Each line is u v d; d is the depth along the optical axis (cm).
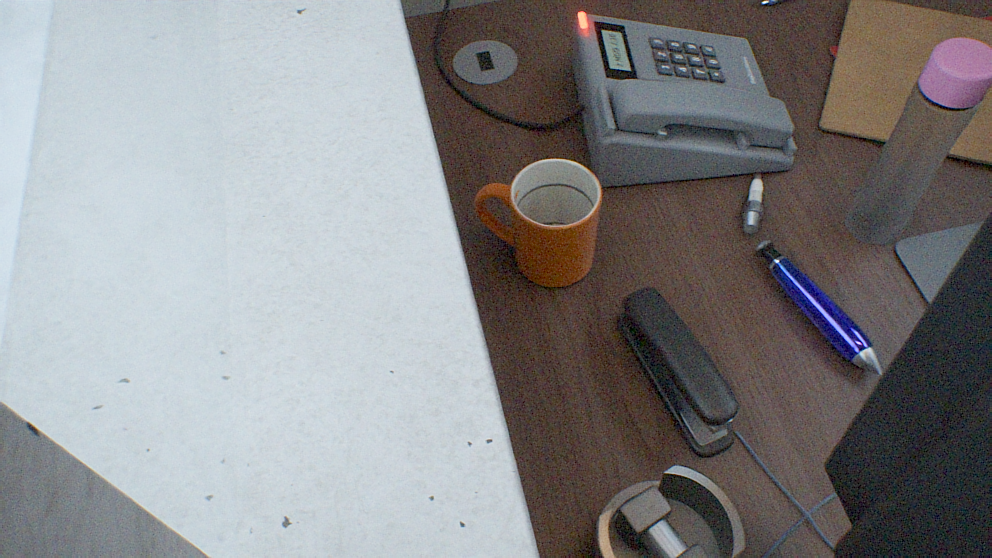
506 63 90.9
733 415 60.0
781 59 89.6
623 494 60.1
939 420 36.4
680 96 74.0
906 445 40.1
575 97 87.6
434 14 96.7
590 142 80.7
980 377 32.4
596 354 69.6
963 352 33.2
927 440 37.9
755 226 74.8
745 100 76.2
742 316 71.1
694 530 59.8
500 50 92.2
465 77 89.9
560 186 72.4
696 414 60.9
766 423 65.3
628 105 72.8
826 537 60.0
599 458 64.2
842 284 72.5
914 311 70.6
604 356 69.4
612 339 70.3
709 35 87.5
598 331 70.9
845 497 49.7
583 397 67.3
